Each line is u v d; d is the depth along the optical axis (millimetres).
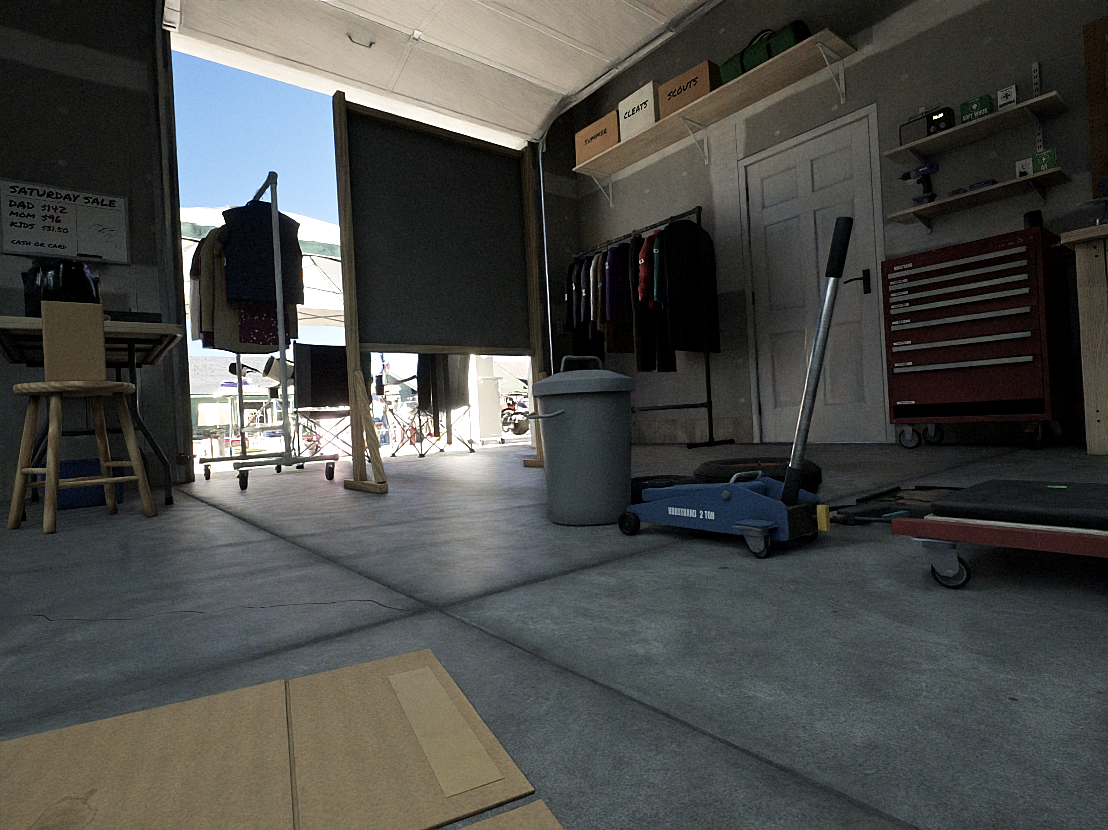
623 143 4759
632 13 3959
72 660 760
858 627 723
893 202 3557
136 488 3419
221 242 3354
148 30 3596
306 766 484
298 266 3377
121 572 1254
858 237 3738
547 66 4508
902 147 3266
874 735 489
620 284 4744
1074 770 430
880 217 3618
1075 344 2940
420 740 513
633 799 425
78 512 2390
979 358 2843
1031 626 696
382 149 2839
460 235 3090
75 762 509
